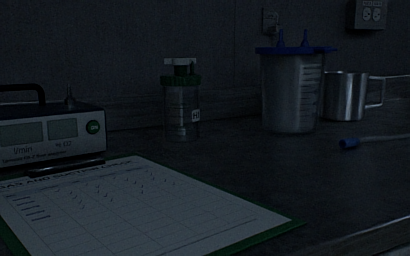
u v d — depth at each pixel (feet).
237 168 1.824
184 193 1.482
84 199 1.436
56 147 1.907
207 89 2.976
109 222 1.247
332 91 2.905
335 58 3.616
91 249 1.085
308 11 3.366
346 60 3.689
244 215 1.289
